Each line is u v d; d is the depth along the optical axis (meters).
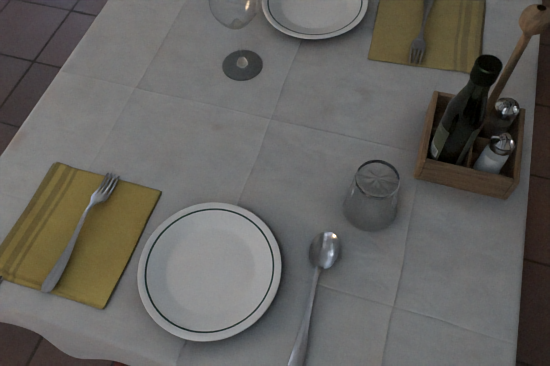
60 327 0.670
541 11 0.525
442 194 0.735
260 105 0.838
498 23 0.903
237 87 0.860
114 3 0.988
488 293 0.658
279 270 0.671
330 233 0.703
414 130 0.795
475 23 0.904
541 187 1.567
